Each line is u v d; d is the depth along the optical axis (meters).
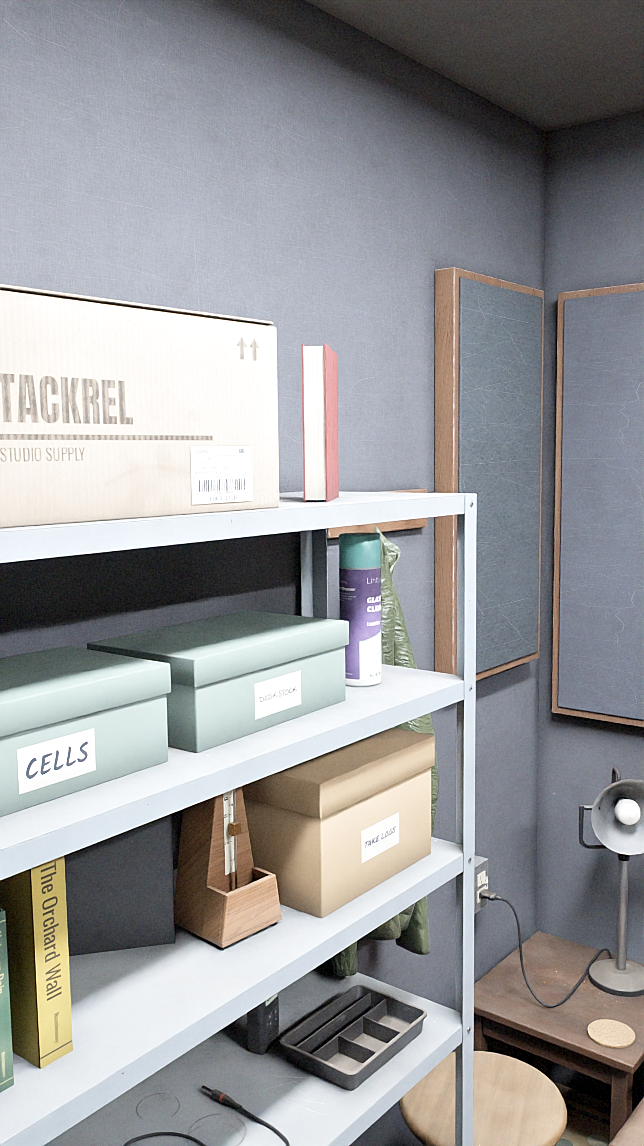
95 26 1.388
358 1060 1.567
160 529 1.069
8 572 1.333
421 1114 1.917
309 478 1.364
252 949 1.327
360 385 1.923
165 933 1.342
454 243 2.157
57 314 0.973
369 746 1.558
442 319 2.099
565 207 2.444
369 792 1.477
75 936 1.314
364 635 1.556
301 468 1.799
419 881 1.532
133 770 1.156
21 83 1.302
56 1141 1.399
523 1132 1.863
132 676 1.141
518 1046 2.239
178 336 1.095
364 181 1.892
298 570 1.811
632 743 2.473
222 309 1.617
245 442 1.188
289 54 1.705
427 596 2.161
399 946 2.161
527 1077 2.026
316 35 1.757
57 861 1.074
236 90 1.611
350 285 1.879
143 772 1.159
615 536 2.389
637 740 2.464
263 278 1.689
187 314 1.116
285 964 1.287
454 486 2.124
